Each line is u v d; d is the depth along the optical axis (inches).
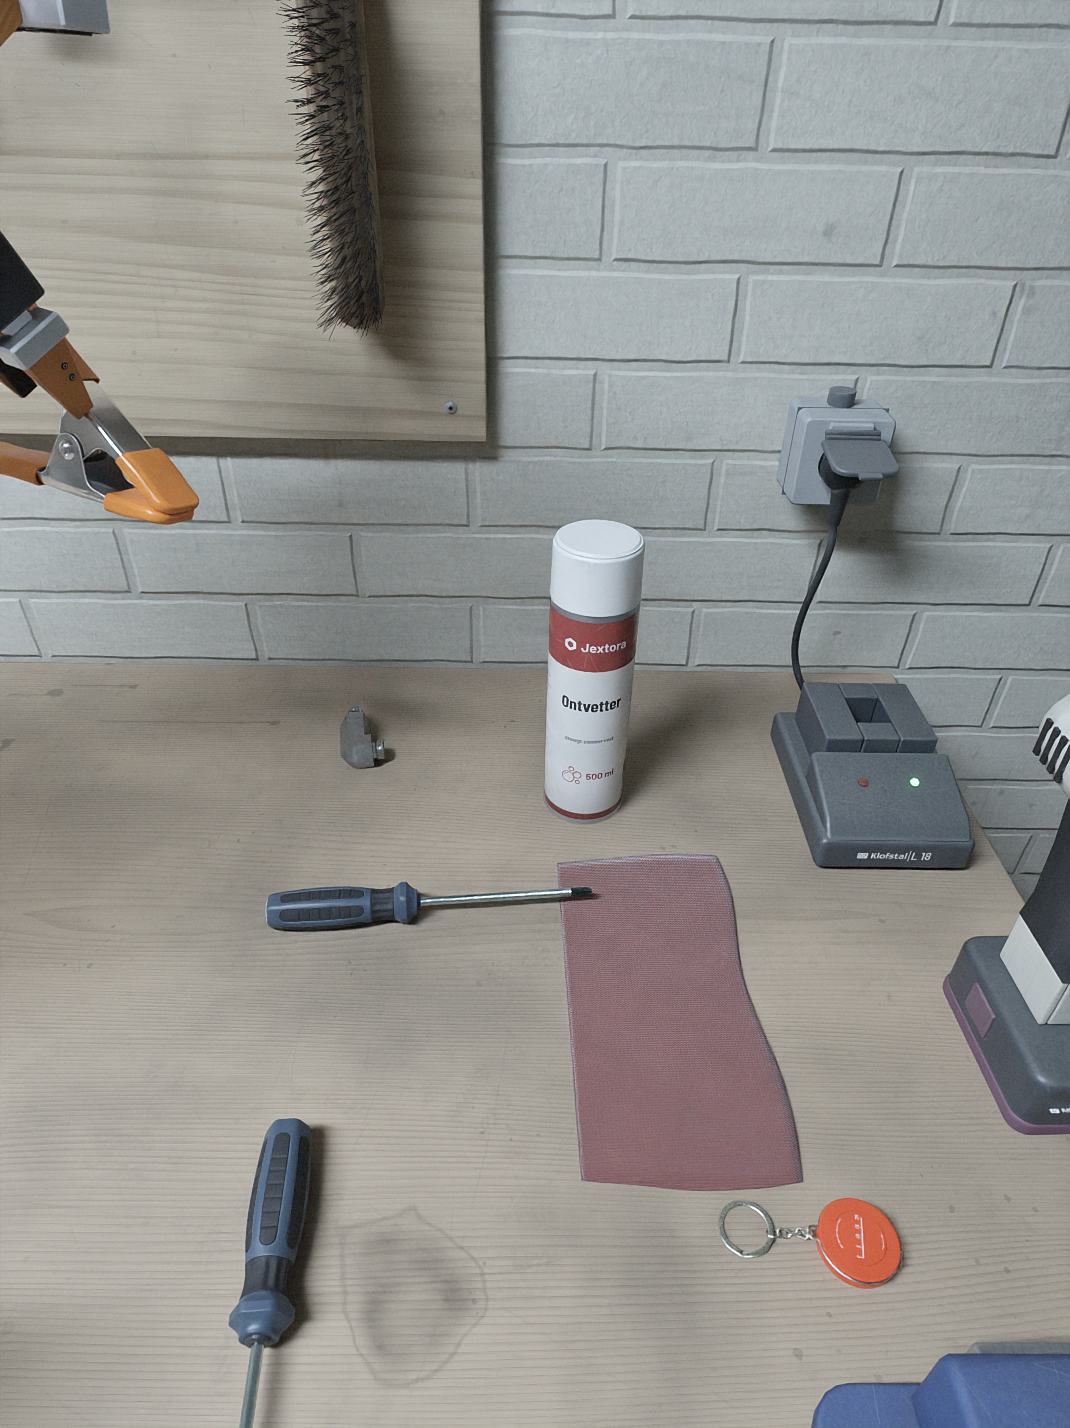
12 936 24.88
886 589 34.34
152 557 33.45
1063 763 19.11
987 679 36.82
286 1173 18.67
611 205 26.69
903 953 24.97
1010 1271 18.42
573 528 24.77
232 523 32.65
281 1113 20.88
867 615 35.01
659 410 30.28
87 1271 18.11
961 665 36.41
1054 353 29.23
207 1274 18.10
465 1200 19.37
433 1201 19.34
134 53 23.87
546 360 29.31
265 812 29.12
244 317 27.77
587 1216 19.14
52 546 33.17
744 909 26.16
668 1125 20.72
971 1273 18.38
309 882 26.70
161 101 24.50
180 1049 22.16
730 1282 18.16
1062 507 32.39
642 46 24.45
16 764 30.83
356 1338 17.25
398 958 24.51
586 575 23.75
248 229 26.34
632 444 30.97
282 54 23.89
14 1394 16.44
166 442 30.88
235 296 27.41
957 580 34.12
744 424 30.57
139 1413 16.24
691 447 31.04
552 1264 18.37
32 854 27.41
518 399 30.05
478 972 24.19
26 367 17.55
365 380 28.90
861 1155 20.32
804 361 29.35
